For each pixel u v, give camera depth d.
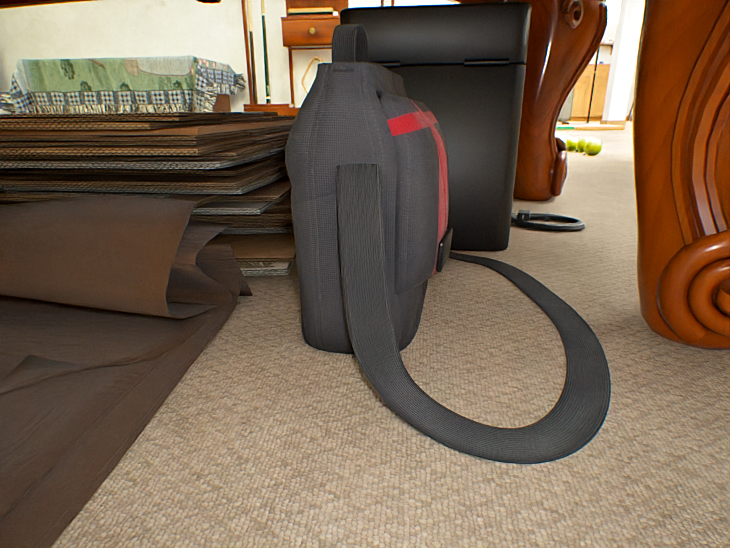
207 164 0.546
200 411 0.355
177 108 2.435
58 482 0.283
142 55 2.916
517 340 0.460
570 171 1.682
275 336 0.472
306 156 0.370
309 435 0.328
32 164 0.575
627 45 4.990
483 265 0.676
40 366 0.398
